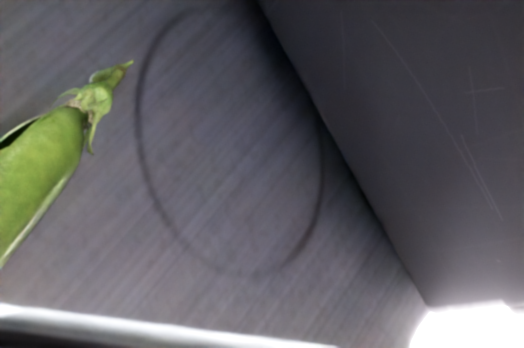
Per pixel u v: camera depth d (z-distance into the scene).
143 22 0.239
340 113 0.260
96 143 0.224
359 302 0.275
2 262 0.178
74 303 0.214
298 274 0.261
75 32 0.225
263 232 0.254
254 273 0.250
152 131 0.235
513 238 0.254
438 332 0.296
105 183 0.224
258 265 0.252
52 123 0.194
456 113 0.243
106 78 0.219
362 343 0.273
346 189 0.278
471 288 0.270
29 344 0.058
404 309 0.287
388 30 0.240
